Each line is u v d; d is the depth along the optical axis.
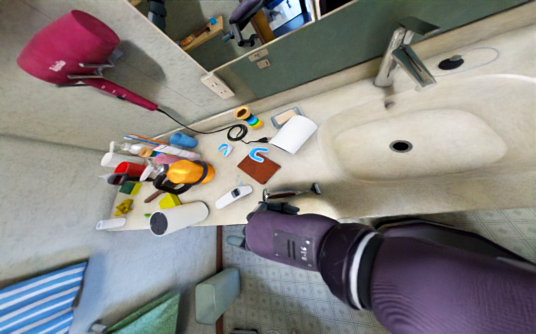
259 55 0.355
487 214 0.761
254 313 0.990
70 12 0.216
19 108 0.445
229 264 1.175
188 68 0.378
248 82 0.433
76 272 0.551
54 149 0.656
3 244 0.496
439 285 0.063
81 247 0.631
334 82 0.465
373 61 0.403
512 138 0.363
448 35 0.354
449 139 0.437
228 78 0.422
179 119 0.590
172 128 0.650
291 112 0.499
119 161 0.706
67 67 0.270
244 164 0.512
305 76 0.434
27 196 0.562
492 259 0.068
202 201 0.538
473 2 0.296
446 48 0.389
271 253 0.140
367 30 0.326
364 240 0.100
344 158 0.523
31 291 0.471
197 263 1.032
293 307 0.923
